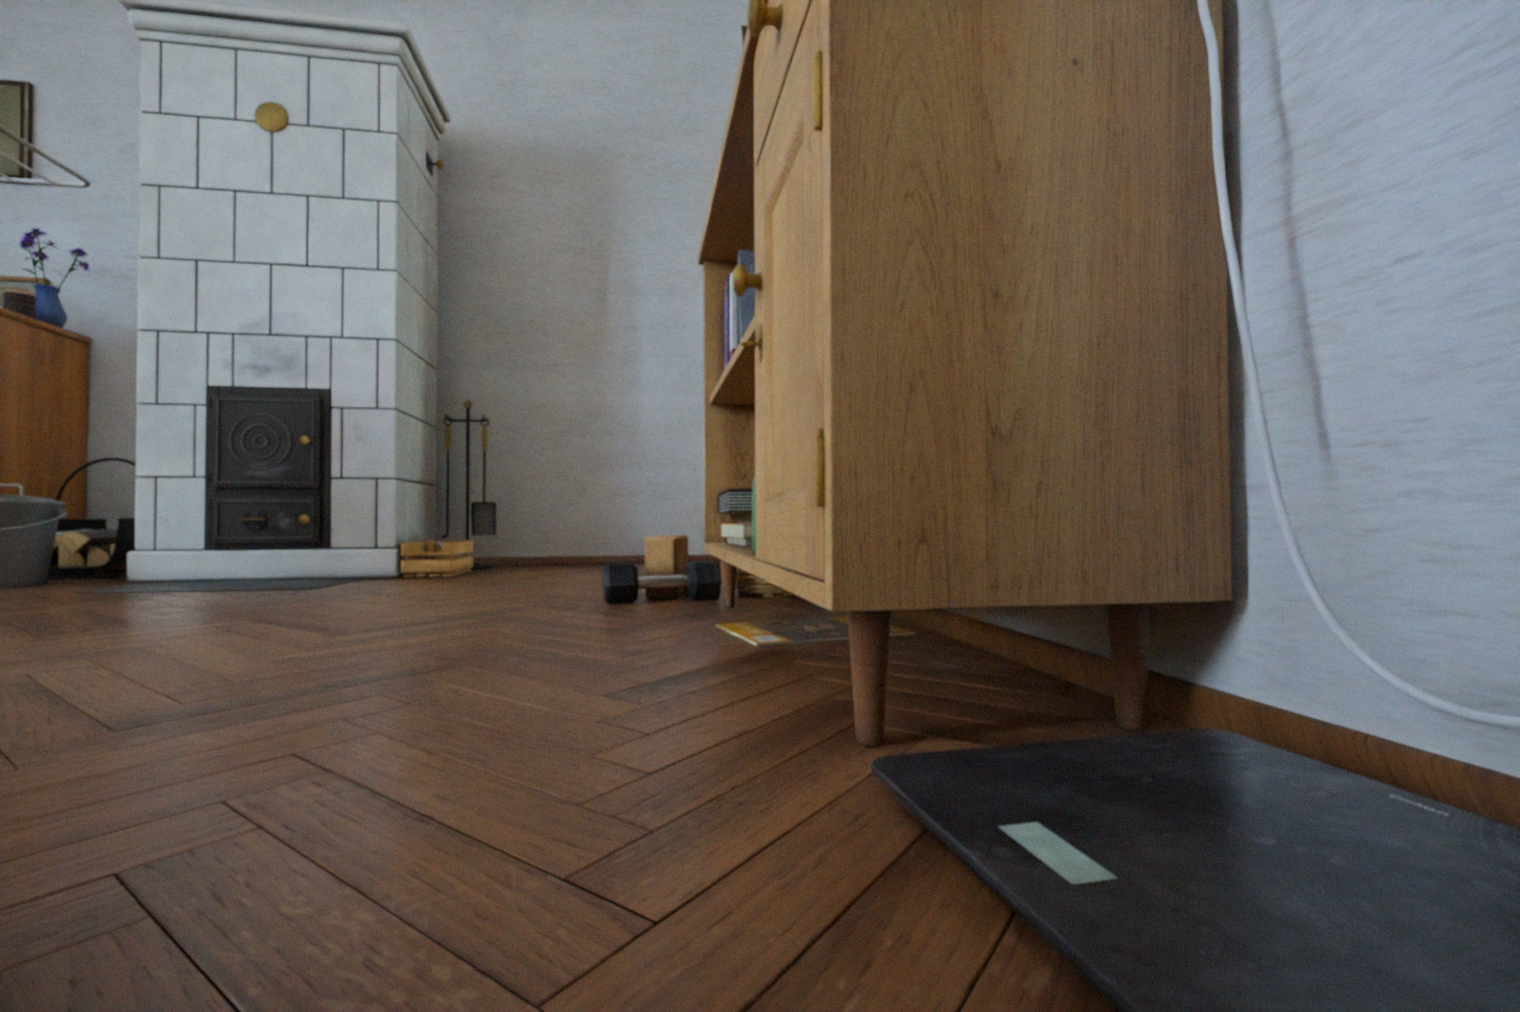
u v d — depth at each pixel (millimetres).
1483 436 419
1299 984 242
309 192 2290
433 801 463
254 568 2229
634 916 328
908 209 531
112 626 1254
